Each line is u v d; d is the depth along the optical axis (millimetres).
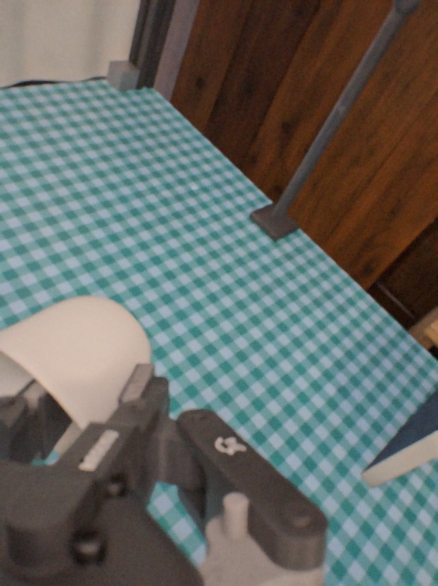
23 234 536
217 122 1494
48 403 149
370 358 613
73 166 637
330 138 593
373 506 481
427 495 513
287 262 673
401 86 1074
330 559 432
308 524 87
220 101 1453
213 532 95
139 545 82
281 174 1400
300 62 1222
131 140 721
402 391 597
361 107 1157
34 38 679
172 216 646
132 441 111
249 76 1346
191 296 569
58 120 687
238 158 1492
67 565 77
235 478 101
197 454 116
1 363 191
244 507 92
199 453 115
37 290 497
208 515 113
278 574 84
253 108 1379
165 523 401
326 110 1223
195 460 126
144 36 752
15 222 543
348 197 1277
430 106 1049
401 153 1133
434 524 494
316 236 1399
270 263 659
